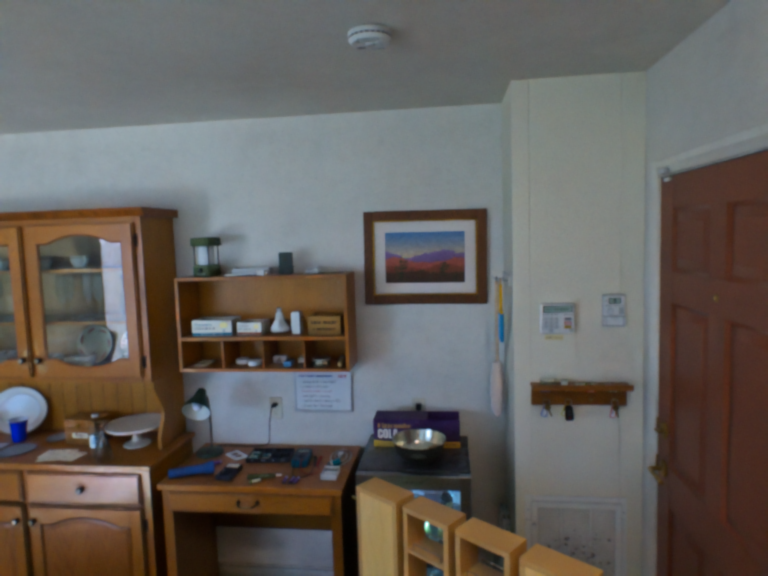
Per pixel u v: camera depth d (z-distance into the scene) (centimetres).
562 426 224.3
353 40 155.9
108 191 281.4
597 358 220.0
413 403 269.9
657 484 206.7
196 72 192.5
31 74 188.9
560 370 222.3
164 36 158.2
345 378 273.3
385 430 250.9
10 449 266.5
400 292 264.9
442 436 238.5
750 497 142.3
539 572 148.0
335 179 265.5
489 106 253.1
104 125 272.5
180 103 234.5
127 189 279.9
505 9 146.9
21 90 207.6
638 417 220.0
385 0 138.9
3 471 253.6
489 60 189.7
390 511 187.8
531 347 223.0
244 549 289.6
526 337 222.9
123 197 280.6
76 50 167.2
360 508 199.1
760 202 136.1
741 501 146.8
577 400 220.8
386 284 265.5
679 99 179.5
